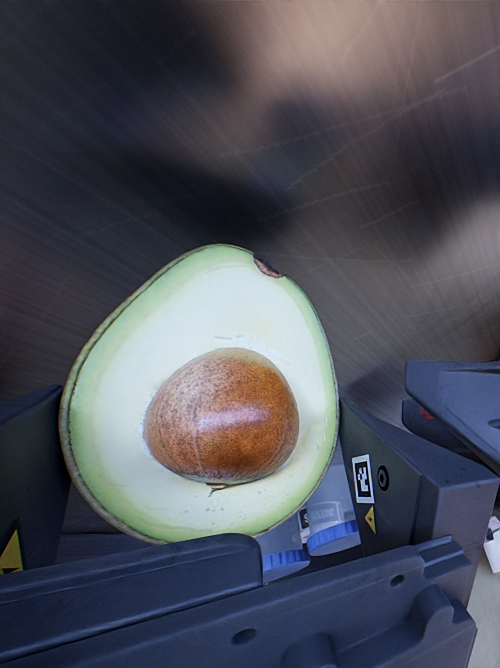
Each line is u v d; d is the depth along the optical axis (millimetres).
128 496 81
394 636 54
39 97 75
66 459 74
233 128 91
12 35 68
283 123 94
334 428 120
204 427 80
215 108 87
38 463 68
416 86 98
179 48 77
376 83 94
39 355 123
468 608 961
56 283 106
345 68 90
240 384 87
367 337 180
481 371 112
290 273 133
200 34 76
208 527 92
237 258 100
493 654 990
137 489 82
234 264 99
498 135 118
